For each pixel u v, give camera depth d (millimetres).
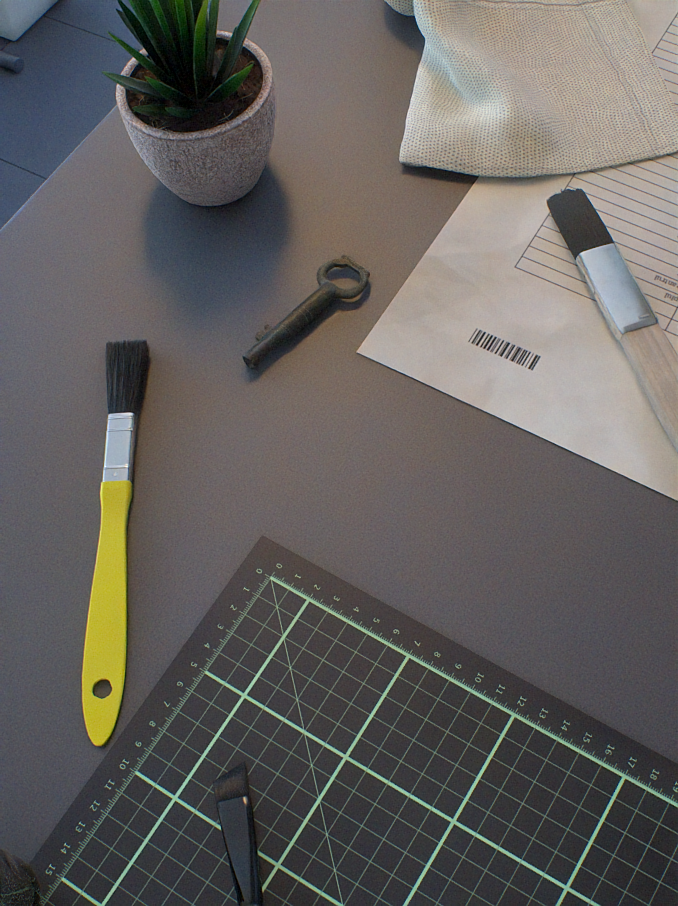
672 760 433
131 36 2067
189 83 542
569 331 534
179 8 491
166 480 509
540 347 531
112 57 2041
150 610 478
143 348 535
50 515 504
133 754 445
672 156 586
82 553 493
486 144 582
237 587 478
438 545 485
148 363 541
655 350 515
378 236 571
